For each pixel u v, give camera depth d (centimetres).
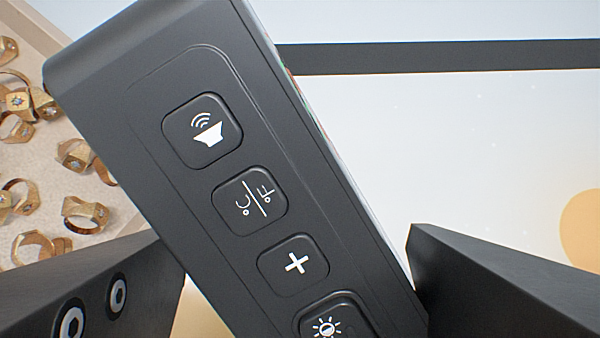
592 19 32.3
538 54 31.2
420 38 30.7
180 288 11.0
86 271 6.7
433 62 30.4
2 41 26.6
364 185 27.8
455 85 30.1
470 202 28.2
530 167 29.1
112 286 7.0
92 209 23.6
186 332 24.9
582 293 5.7
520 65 30.9
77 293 5.9
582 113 30.4
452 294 8.5
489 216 28.0
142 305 8.4
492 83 30.4
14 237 25.3
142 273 8.4
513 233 27.9
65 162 24.4
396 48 30.4
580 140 29.9
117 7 29.4
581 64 31.3
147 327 8.7
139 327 8.2
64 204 24.3
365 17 30.8
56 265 7.1
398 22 30.9
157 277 9.2
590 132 30.1
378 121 29.0
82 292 6.1
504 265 7.2
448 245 8.8
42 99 25.2
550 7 32.3
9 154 26.4
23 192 26.0
